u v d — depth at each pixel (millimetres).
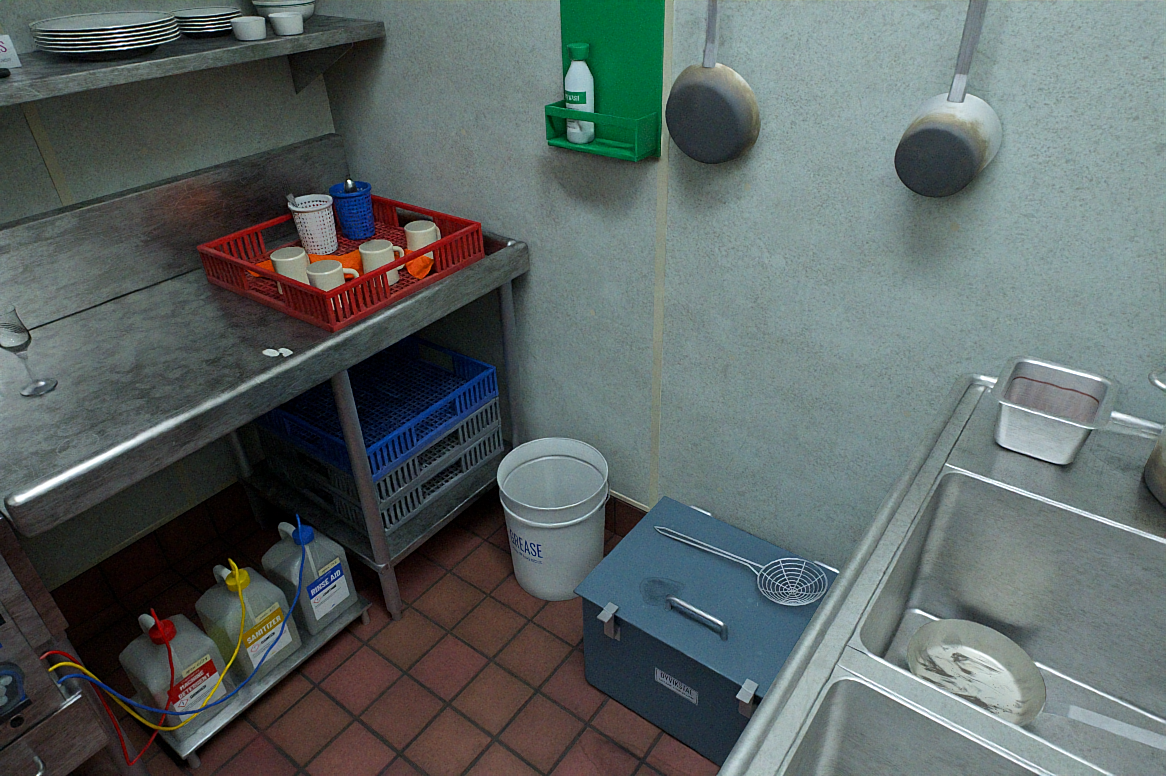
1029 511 1176
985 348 1430
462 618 2122
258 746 1818
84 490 1256
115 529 2134
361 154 2276
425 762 1773
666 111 1503
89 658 2042
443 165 2085
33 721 1326
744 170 1557
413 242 1938
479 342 2352
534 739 1813
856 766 977
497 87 1846
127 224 1852
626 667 1787
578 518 1990
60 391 1534
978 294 1393
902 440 1624
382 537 1942
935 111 1219
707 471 2016
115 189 1865
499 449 2353
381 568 1978
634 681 1794
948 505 1253
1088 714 1147
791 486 1866
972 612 1324
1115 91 1142
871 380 1603
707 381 1873
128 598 2213
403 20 1930
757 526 1998
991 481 1194
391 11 1940
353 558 2321
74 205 1777
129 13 1687
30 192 1727
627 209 1779
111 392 1526
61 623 1357
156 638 1638
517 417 2271
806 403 1728
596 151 1648
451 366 2502
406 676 1968
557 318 2092
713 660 1585
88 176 1810
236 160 2053
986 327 1411
